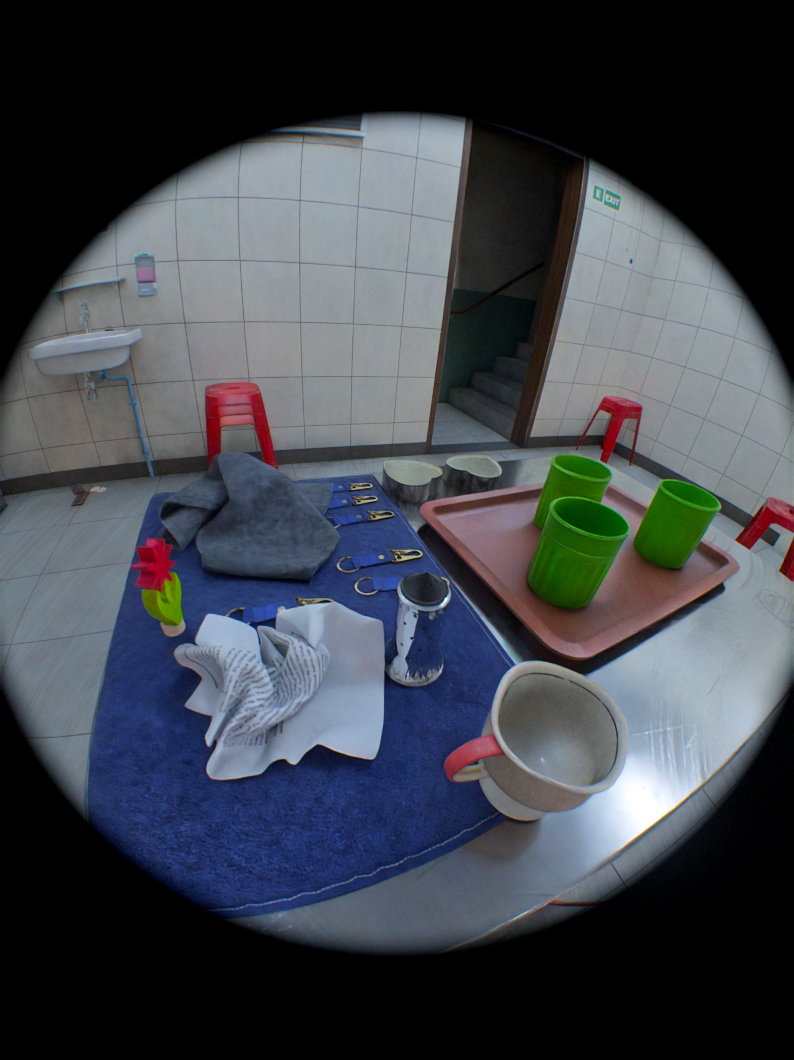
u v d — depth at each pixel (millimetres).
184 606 356
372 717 278
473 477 612
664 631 385
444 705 295
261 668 245
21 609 1194
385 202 1757
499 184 2961
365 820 220
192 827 203
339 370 2195
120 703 262
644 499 670
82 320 1448
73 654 1085
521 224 3240
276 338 1972
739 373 2111
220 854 193
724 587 460
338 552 451
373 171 1648
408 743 266
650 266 2471
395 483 567
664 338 2576
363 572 423
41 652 1065
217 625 285
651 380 2754
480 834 220
